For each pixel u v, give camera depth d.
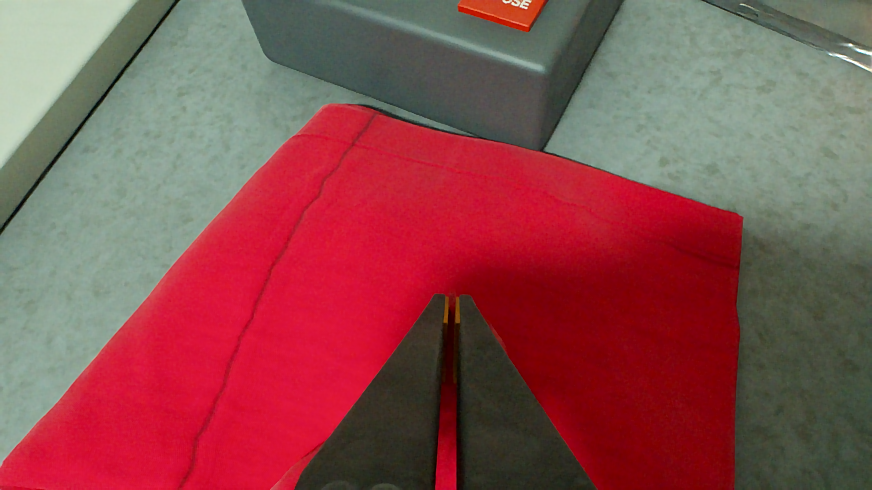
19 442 0.197
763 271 0.230
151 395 0.198
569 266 0.222
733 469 0.184
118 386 0.199
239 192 0.237
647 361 0.205
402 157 0.246
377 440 0.094
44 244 0.258
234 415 0.198
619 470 0.172
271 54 0.290
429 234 0.219
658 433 0.182
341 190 0.230
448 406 0.170
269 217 0.223
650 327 0.215
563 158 0.261
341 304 0.204
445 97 0.253
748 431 0.203
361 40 0.248
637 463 0.173
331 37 0.256
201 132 0.281
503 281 0.216
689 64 0.280
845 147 0.253
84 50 0.281
